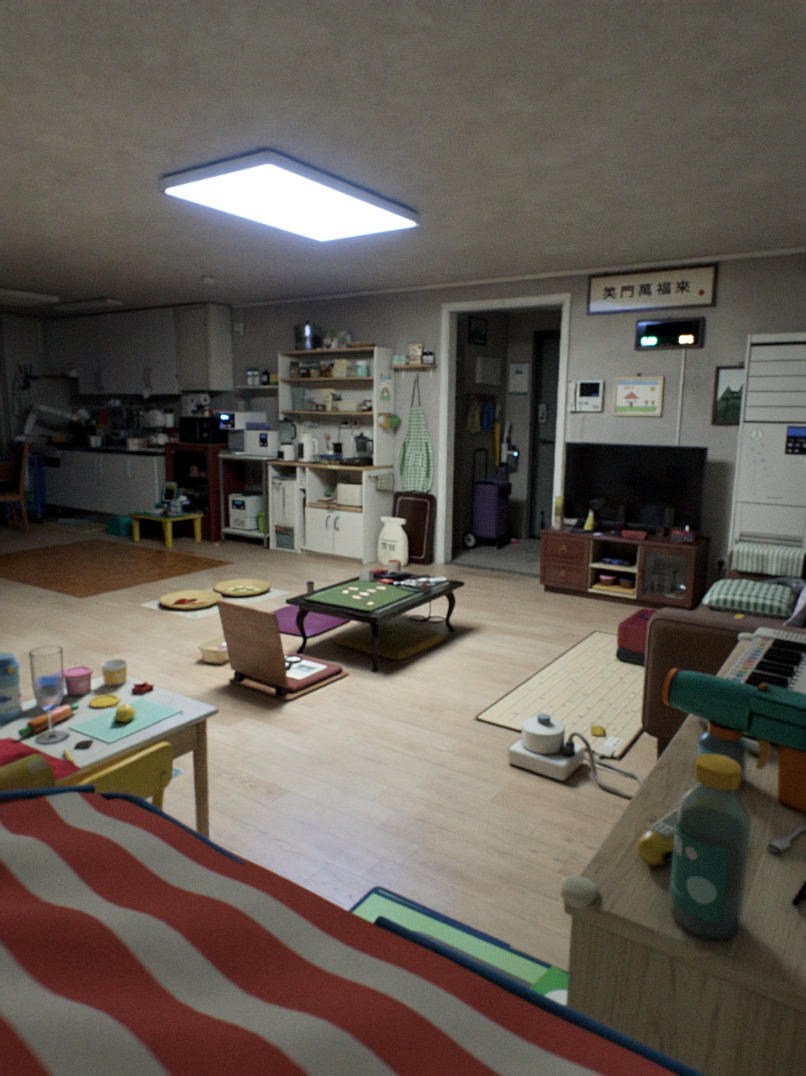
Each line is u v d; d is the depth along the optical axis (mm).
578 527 5210
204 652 3631
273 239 4326
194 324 7002
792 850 678
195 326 6998
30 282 5943
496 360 6940
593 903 601
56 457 8064
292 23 1900
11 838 509
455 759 2676
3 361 8131
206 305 6859
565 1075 375
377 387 5919
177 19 1888
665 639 2478
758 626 2354
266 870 559
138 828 591
